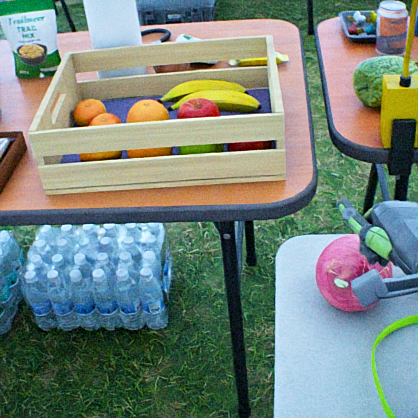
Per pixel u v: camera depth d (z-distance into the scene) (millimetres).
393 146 1071
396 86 1015
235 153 1014
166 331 1774
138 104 1119
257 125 979
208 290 1862
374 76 1129
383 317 801
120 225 2166
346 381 732
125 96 1284
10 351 1776
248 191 1029
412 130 1047
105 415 1585
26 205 1060
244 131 986
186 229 2117
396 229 643
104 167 1037
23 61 1409
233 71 1242
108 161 1033
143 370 1689
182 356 1714
